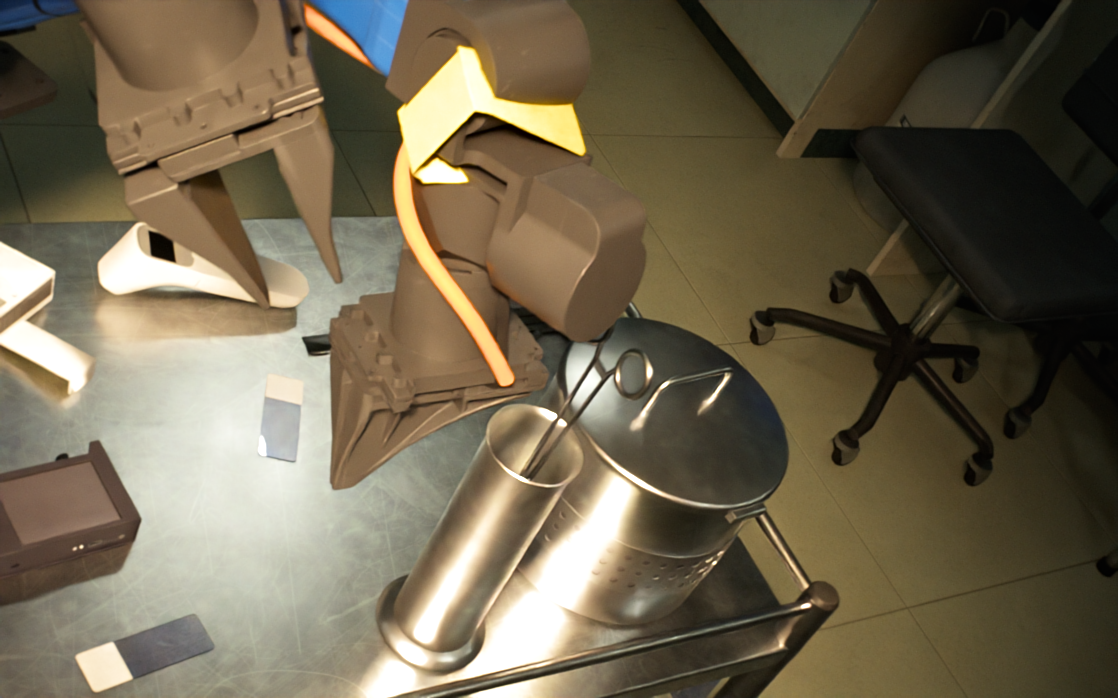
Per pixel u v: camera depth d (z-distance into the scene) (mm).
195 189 553
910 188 2416
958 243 2344
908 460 2700
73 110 2466
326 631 893
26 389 932
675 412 939
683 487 900
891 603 2409
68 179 2344
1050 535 2710
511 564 856
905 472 2671
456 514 840
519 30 656
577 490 924
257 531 926
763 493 928
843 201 3276
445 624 885
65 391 943
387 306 773
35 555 835
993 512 2691
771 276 2949
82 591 847
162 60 520
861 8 3043
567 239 662
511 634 948
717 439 938
